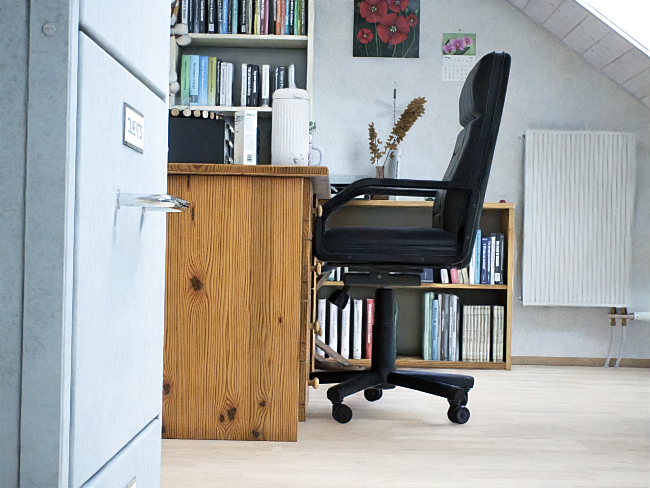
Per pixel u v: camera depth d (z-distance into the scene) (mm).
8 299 791
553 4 5475
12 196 791
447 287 5624
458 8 5929
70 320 805
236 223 3410
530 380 5198
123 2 965
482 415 4049
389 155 5929
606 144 5829
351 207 5904
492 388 4860
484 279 5632
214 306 3409
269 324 3407
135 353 1060
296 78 5909
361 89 5931
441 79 5929
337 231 3839
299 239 3408
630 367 5902
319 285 5248
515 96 5925
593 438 3594
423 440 3487
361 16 5925
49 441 788
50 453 788
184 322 3409
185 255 3410
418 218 5901
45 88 789
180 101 5877
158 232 1182
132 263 1034
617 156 5830
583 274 5827
